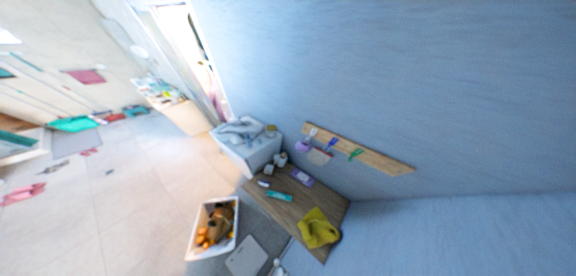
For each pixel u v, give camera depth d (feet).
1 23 4.551
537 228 0.767
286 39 1.223
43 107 6.285
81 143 6.351
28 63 5.241
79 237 3.669
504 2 0.532
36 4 4.738
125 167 5.520
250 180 3.020
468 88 0.744
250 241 3.839
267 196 2.753
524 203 0.877
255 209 4.602
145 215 4.205
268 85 1.863
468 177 1.061
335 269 1.755
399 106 1.021
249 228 4.140
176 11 3.550
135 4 2.837
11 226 3.745
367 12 0.787
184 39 4.058
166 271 3.288
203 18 1.749
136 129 7.510
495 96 0.705
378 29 0.806
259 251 3.679
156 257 3.471
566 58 0.532
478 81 0.706
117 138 6.829
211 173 5.605
